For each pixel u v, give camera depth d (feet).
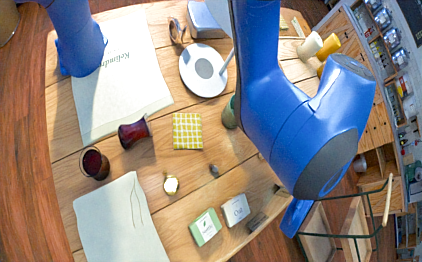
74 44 1.077
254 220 1.725
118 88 1.518
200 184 1.633
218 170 1.742
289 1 9.096
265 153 0.685
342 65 0.520
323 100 0.535
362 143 6.727
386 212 2.189
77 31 1.015
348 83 0.498
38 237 2.288
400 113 5.575
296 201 0.929
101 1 4.231
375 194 6.355
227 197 1.709
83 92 1.359
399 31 4.266
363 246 3.587
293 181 0.549
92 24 1.190
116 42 1.609
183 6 2.104
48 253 2.325
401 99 5.145
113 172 1.340
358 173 7.824
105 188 1.171
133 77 1.606
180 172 1.585
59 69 1.284
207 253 1.491
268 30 0.559
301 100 0.593
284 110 0.601
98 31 1.315
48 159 2.827
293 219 0.857
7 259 1.526
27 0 0.455
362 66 0.527
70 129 1.244
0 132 2.131
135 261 1.131
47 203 2.607
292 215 0.859
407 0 3.455
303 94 0.626
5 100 2.326
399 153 4.904
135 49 1.682
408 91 4.544
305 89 1.911
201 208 1.580
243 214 1.631
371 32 5.620
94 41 1.289
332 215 6.017
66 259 2.515
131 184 1.263
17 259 1.754
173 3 2.051
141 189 1.346
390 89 5.509
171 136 1.632
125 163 1.401
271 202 1.905
